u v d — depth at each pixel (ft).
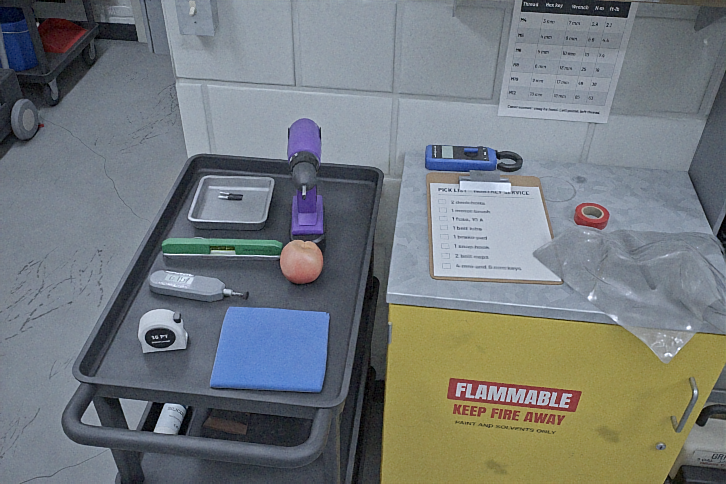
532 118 4.792
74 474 6.290
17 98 10.254
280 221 4.779
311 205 4.453
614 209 4.499
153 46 5.350
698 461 5.269
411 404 4.506
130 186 9.630
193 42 4.731
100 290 8.079
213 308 4.145
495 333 4.010
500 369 4.197
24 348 7.401
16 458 6.405
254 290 4.265
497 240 4.220
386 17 4.466
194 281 4.204
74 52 11.439
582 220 4.316
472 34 4.468
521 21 4.371
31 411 6.798
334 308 4.158
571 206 4.517
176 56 4.811
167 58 12.612
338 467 4.020
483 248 4.162
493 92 4.719
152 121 10.946
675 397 4.172
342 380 3.735
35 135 10.589
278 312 4.077
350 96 4.850
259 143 5.178
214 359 3.850
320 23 4.542
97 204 9.312
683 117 4.672
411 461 4.906
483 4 4.353
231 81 4.889
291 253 4.162
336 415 3.592
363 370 4.999
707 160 4.570
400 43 4.577
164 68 12.314
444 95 4.763
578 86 4.598
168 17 4.638
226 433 4.621
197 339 3.959
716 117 4.485
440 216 4.390
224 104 5.003
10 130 10.151
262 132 5.114
